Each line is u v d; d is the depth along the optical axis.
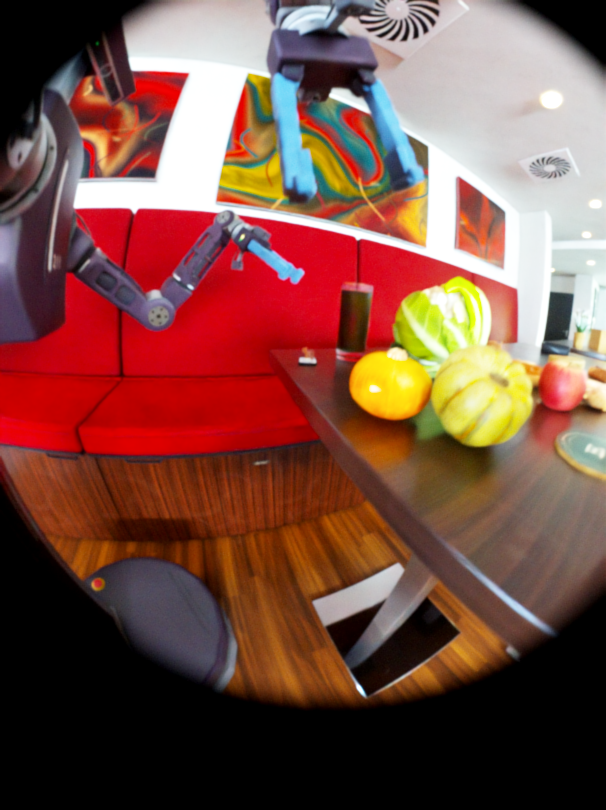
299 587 0.656
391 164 0.199
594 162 1.076
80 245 0.315
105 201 0.857
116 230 0.855
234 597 0.556
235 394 0.977
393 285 1.611
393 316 1.617
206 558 0.703
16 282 0.104
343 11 0.086
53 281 0.171
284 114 0.143
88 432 0.501
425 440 0.197
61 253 0.188
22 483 0.381
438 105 1.225
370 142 1.428
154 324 0.511
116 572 0.358
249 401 0.929
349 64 0.139
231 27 0.632
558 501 0.100
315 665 0.331
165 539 0.713
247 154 1.115
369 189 1.494
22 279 0.112
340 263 1.424
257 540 0.870
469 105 1.132
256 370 1.220
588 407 0.246
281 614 0.523
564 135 1.001
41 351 0.679
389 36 0.712
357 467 0.174
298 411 0.901
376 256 1.544
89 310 0.815
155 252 0.961
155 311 0.501
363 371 0.229
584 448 0.145
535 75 0.649
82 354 0.801
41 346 0.679
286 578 0.692
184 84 0.825
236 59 0.890
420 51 0.785
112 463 0.598
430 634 0.422
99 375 0.850
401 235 1.676
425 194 1.722
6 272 0.092
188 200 1.078
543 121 0.982
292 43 0.114
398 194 1.605
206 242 0.556
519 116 1.047
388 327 1.601
